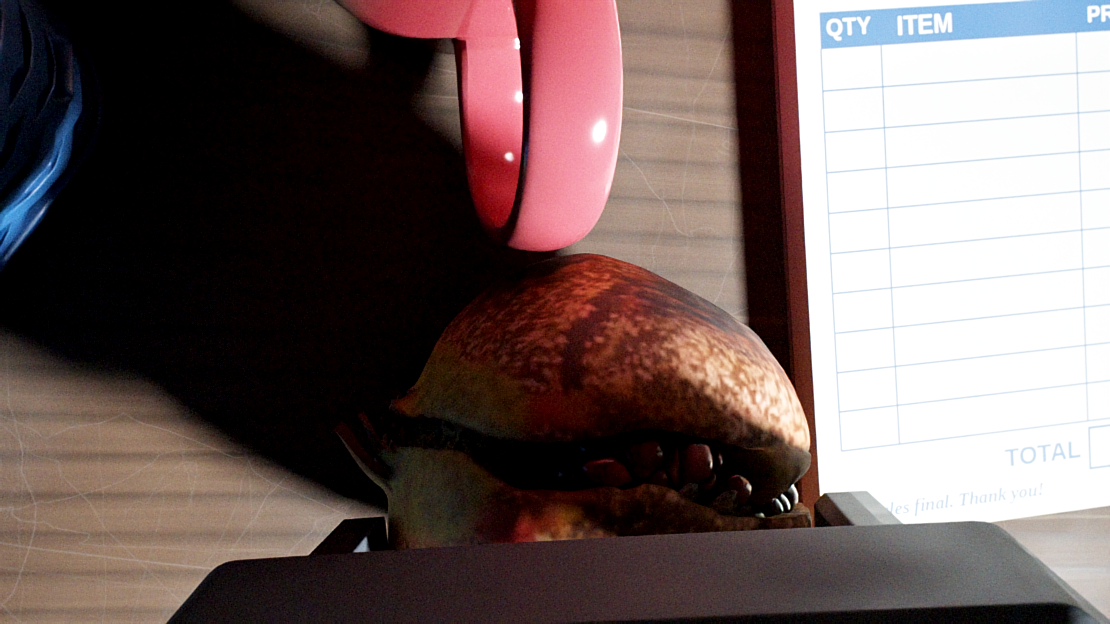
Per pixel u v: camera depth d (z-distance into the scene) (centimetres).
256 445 23.0
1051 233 24.9
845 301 24.1
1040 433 25.3
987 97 24.4
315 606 11.7
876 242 24.1
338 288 23.1
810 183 23.7
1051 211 24.9
